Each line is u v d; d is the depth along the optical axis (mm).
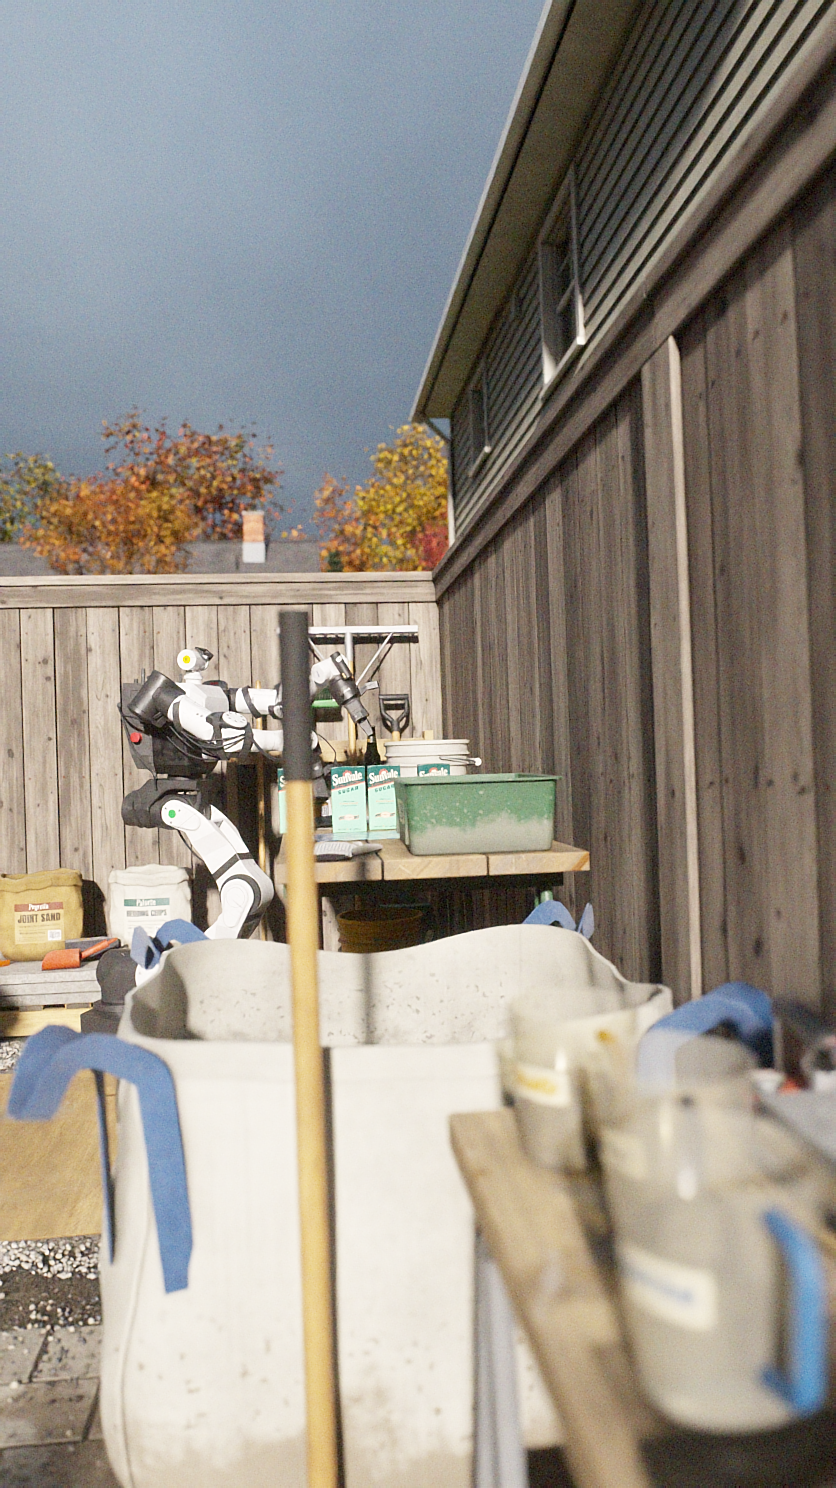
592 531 2119
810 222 1192
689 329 1573
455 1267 1237
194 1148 1223
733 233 1365
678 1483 488
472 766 3688
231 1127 1216
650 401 1703
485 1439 905
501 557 3058
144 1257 1246
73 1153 2554
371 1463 1215
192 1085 1226
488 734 3350
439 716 4412
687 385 1589
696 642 1589
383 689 4385
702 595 1560
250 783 4313
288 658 1103
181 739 3206
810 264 1197
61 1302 1859
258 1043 1231
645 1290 541
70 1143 2623
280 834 4325
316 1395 1097
